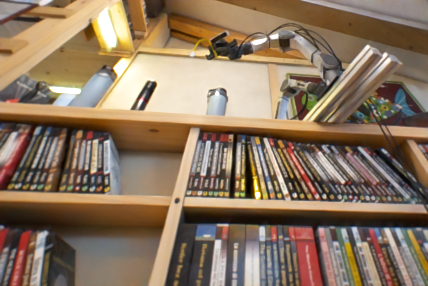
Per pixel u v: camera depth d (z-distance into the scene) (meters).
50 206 0.522
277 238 0.509
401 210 0.580
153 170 0.738
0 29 2.488
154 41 2.473
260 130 0.724
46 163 0.580
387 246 0.520
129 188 0.686
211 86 1.863
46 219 0.570
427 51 1.958
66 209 0.534
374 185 0.633
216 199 0.552
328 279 0.461
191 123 0.700
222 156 0.653
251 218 0.586
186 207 0.537
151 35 2.376
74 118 0.675
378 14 2.031
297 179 0.624
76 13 1.189
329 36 2.361
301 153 0.688
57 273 0.446
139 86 1.770
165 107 1.631
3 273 0.418
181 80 1.880
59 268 0.458
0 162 0.571
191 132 0.692
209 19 2.796
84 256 0.552
